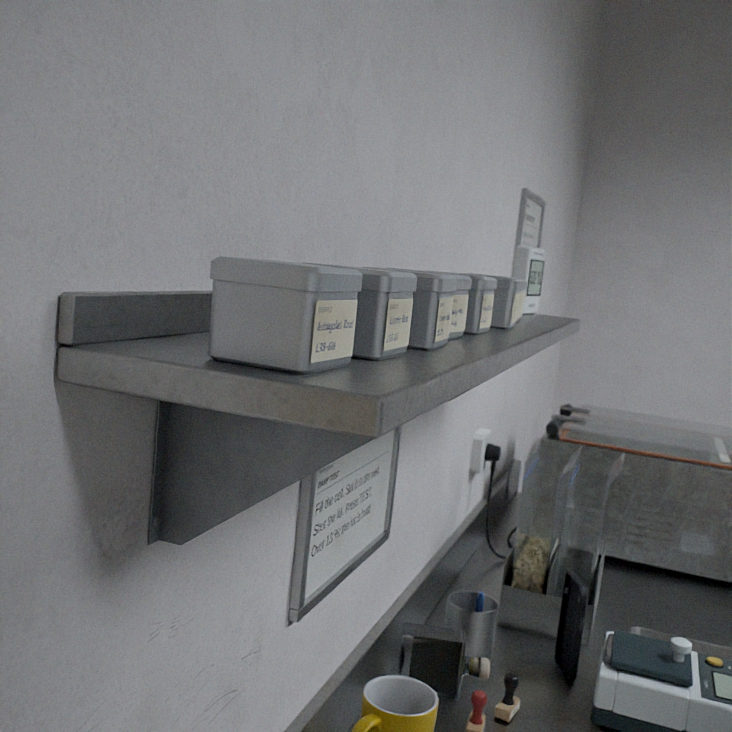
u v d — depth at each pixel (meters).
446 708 1.133
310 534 0.853
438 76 1.093
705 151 2.775
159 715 0.636
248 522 0.737
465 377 0.572
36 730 0.499
